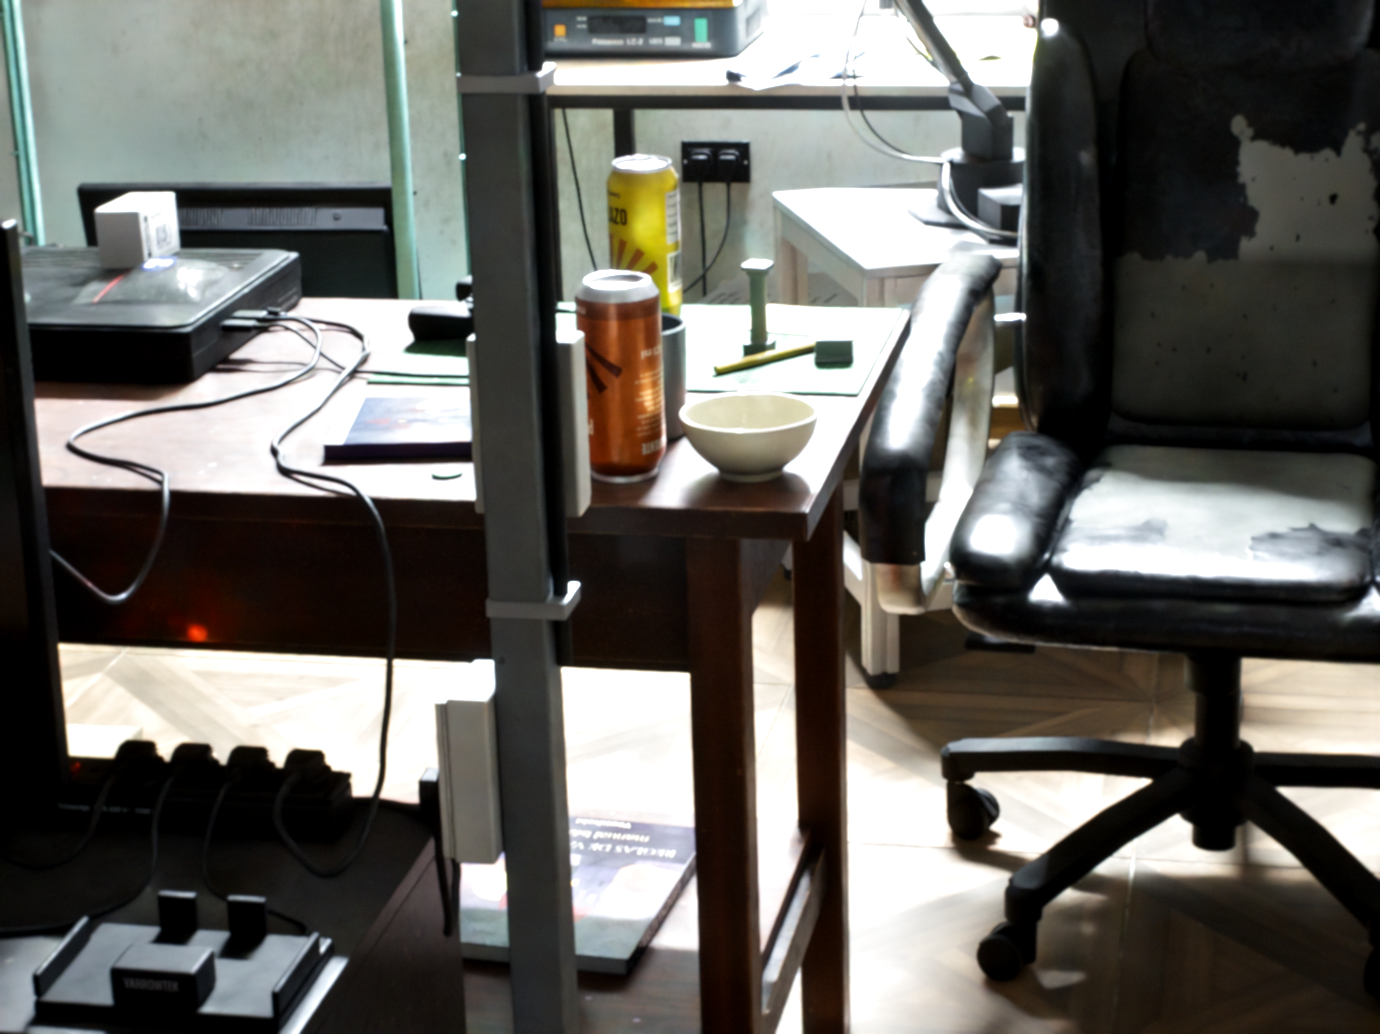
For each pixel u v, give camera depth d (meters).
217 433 2.375
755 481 2.198
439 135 4.854
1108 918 3.096
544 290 1.863
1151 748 3.169
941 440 4.221
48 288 2.664
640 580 2.229
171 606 2.323
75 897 2.085
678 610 2.231
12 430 2.003
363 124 4.876
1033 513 2.937
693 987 2.474
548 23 4.279
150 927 2.007
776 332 2.616
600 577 2.236
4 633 2.052
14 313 1.978
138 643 2.361
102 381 2.545
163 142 4.963
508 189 1.832
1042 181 3.201
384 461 2.283
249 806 2.166
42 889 2.100
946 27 4.477
